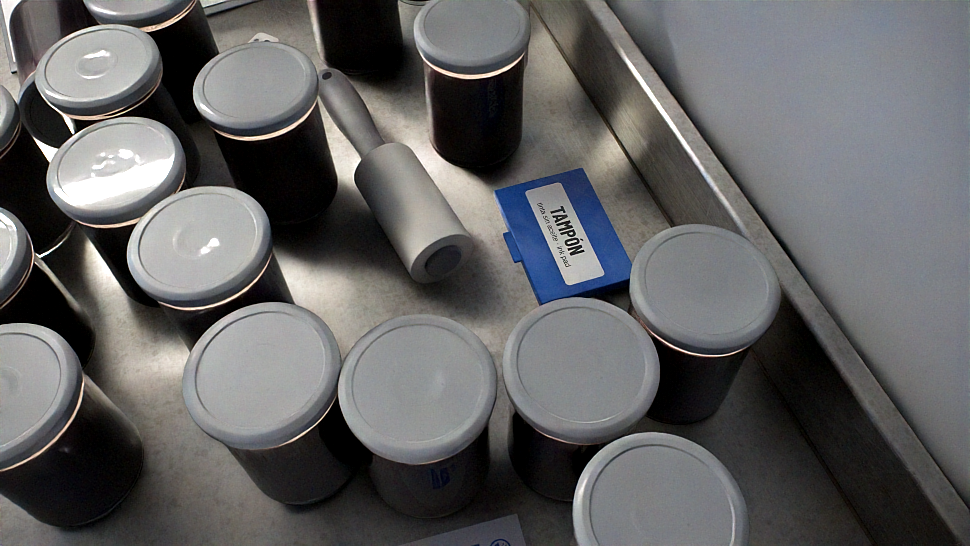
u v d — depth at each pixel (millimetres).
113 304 614
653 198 662
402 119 715
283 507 528
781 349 546
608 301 610
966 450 467
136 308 612
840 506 524
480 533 515
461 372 447
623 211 657
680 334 458
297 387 442
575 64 737
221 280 481
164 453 549
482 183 674
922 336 472
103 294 619
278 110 556
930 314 460
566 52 749
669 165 620
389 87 737
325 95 686
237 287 484
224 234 500
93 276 628
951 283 438
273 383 444
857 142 474
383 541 515
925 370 479
